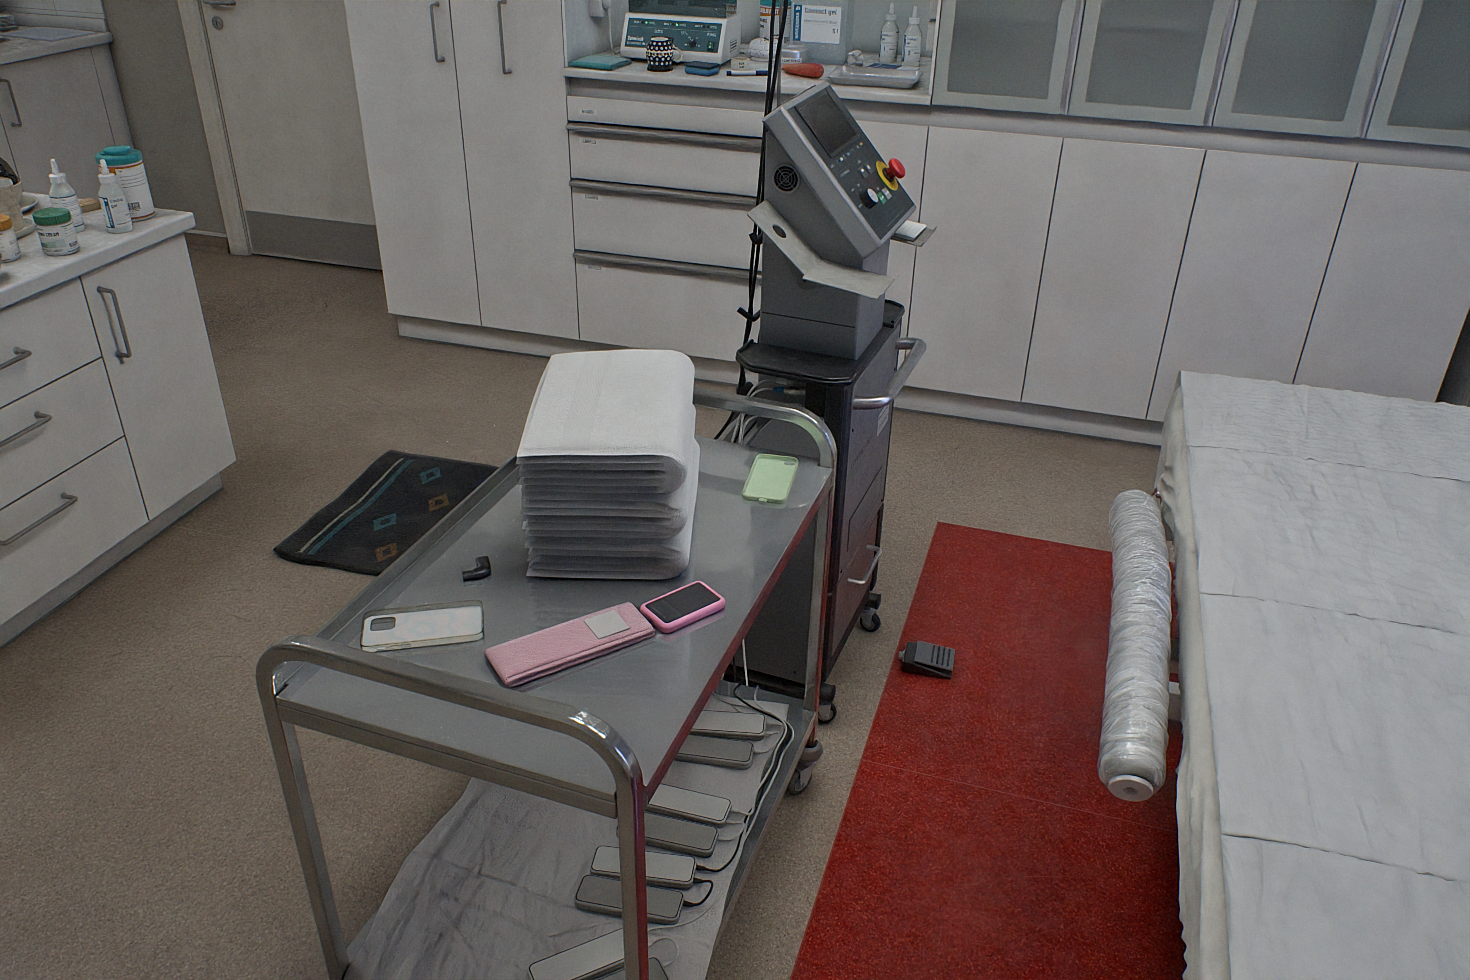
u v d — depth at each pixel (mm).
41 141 4414
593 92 3510
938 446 3526
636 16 3531
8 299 2359
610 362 1704
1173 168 3100
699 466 1879
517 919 1725
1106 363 3415
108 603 2753
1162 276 3246
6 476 2453
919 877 2078
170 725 2389
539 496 1522
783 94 3343
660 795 1926
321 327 4260
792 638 2332
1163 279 3249
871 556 2553
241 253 4940
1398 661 1511
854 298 2037
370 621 1499
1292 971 1109
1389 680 1476
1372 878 1197
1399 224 3005
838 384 2009
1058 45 3035
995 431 3621
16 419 2454
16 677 2513
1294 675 1483
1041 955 1938
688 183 3528
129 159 2677
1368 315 3135
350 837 2136
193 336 2923
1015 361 3495
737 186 3486
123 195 2643
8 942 1925
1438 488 1913
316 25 4332
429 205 3834
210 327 4241
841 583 2312
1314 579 1671
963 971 1909
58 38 4434
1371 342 3166
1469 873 1207
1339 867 1208
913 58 3547
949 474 3375
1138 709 1490
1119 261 3261
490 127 3632
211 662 2569
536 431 1523
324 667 1309
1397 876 1201
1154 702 1496
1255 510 1843
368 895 2022
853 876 2077
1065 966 1921
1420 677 1482
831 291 2048
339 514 3108
